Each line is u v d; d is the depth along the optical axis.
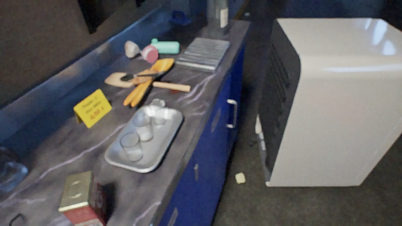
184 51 0.855
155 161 0.481
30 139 0.556
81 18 0.719
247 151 1.642
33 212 0.416
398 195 1.362
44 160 0.506
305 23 1.116
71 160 0.505
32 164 0.498
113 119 0.607
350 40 0.959
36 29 0.593
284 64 0.990
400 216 1.267
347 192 1.383
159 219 0.430
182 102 0.657
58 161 0.503
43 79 0.637
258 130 1.761
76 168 0.488
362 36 0.988
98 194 0.389
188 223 0.676
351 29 1.050
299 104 0.938
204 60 0.799
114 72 0.792
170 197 0.467
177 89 0.698
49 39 0.632
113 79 0.750
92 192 0.363
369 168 1.227
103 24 0.814
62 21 0.659
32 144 0.543
